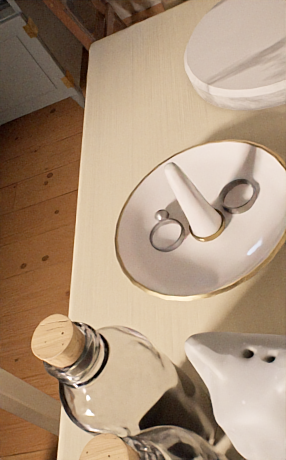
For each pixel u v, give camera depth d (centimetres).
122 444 14.3
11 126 190.8
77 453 26.2
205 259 28.4
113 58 43.5
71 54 172.1
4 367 133.1
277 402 12.9
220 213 29.1
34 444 117.8
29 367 129.8
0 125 194.3
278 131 31.8
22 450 118.3
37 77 163.0
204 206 27.6
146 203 31.5
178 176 25.8
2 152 184.4
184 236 29.7
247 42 34.7
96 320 30.0
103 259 32.3
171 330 27.6
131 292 30.0
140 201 31.5
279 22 34.4
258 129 32.6
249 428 13.3
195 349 14.0
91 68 44.1
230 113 34.3
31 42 154.0
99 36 172.1
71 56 171.6
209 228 28.4
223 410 13.8
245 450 14.0
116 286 30.7
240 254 27.4
